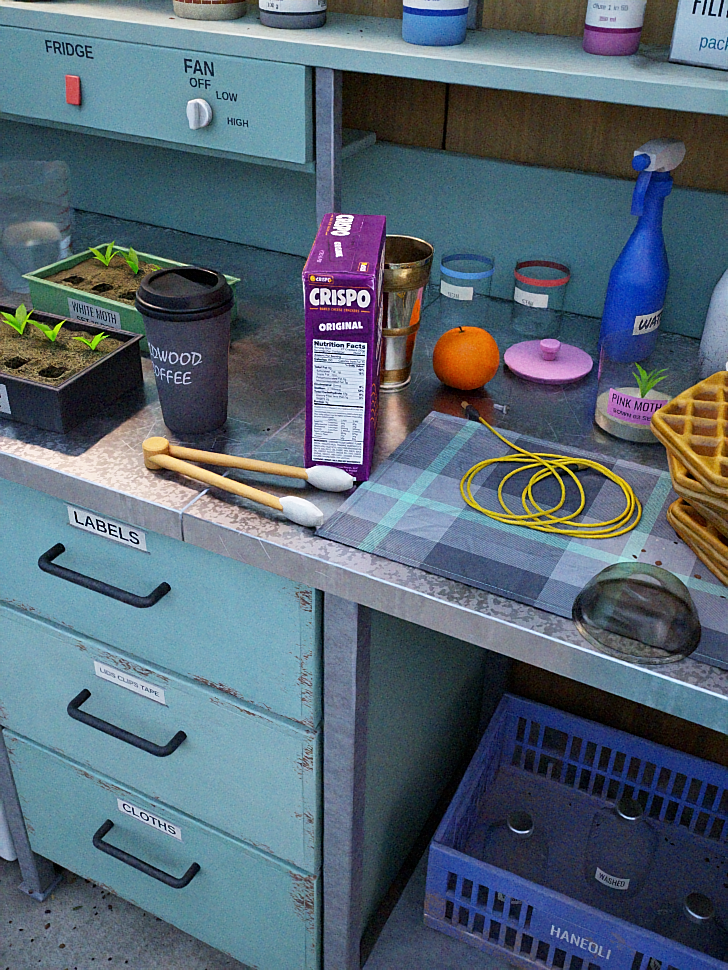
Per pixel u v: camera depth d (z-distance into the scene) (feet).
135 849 4.336
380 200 4.466
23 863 4.994
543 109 4.140
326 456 3.083
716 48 3.245
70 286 4.043
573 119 4.103
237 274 4.605
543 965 4.096
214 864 4.078
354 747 3.318
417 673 4.219
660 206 3.634
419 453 3.278
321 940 4.064
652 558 2.819
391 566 2.770
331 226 3.075
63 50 4.121
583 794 4.840
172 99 3.987
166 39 3.869
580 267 4.181
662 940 3.706
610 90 3.199
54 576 3.610
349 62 3.564
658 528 2.944
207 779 3.792
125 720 3.863
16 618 3.878
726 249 3.872
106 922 4.983
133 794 4.118
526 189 4.127
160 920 4.996
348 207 4.560
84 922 4.981
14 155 5.365
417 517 2.966
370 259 2.841
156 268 4.244
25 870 5.024
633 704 5.464
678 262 3.981
